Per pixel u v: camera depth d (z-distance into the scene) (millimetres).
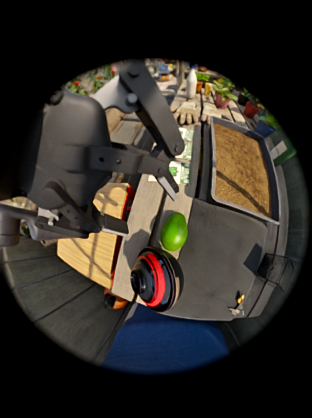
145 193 245
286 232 139
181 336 162
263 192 148
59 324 287
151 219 233
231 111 227
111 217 109
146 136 1134
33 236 144
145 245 228
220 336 150
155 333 186
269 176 144
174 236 162
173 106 283
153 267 130
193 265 199
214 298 173
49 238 192
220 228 197
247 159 166
